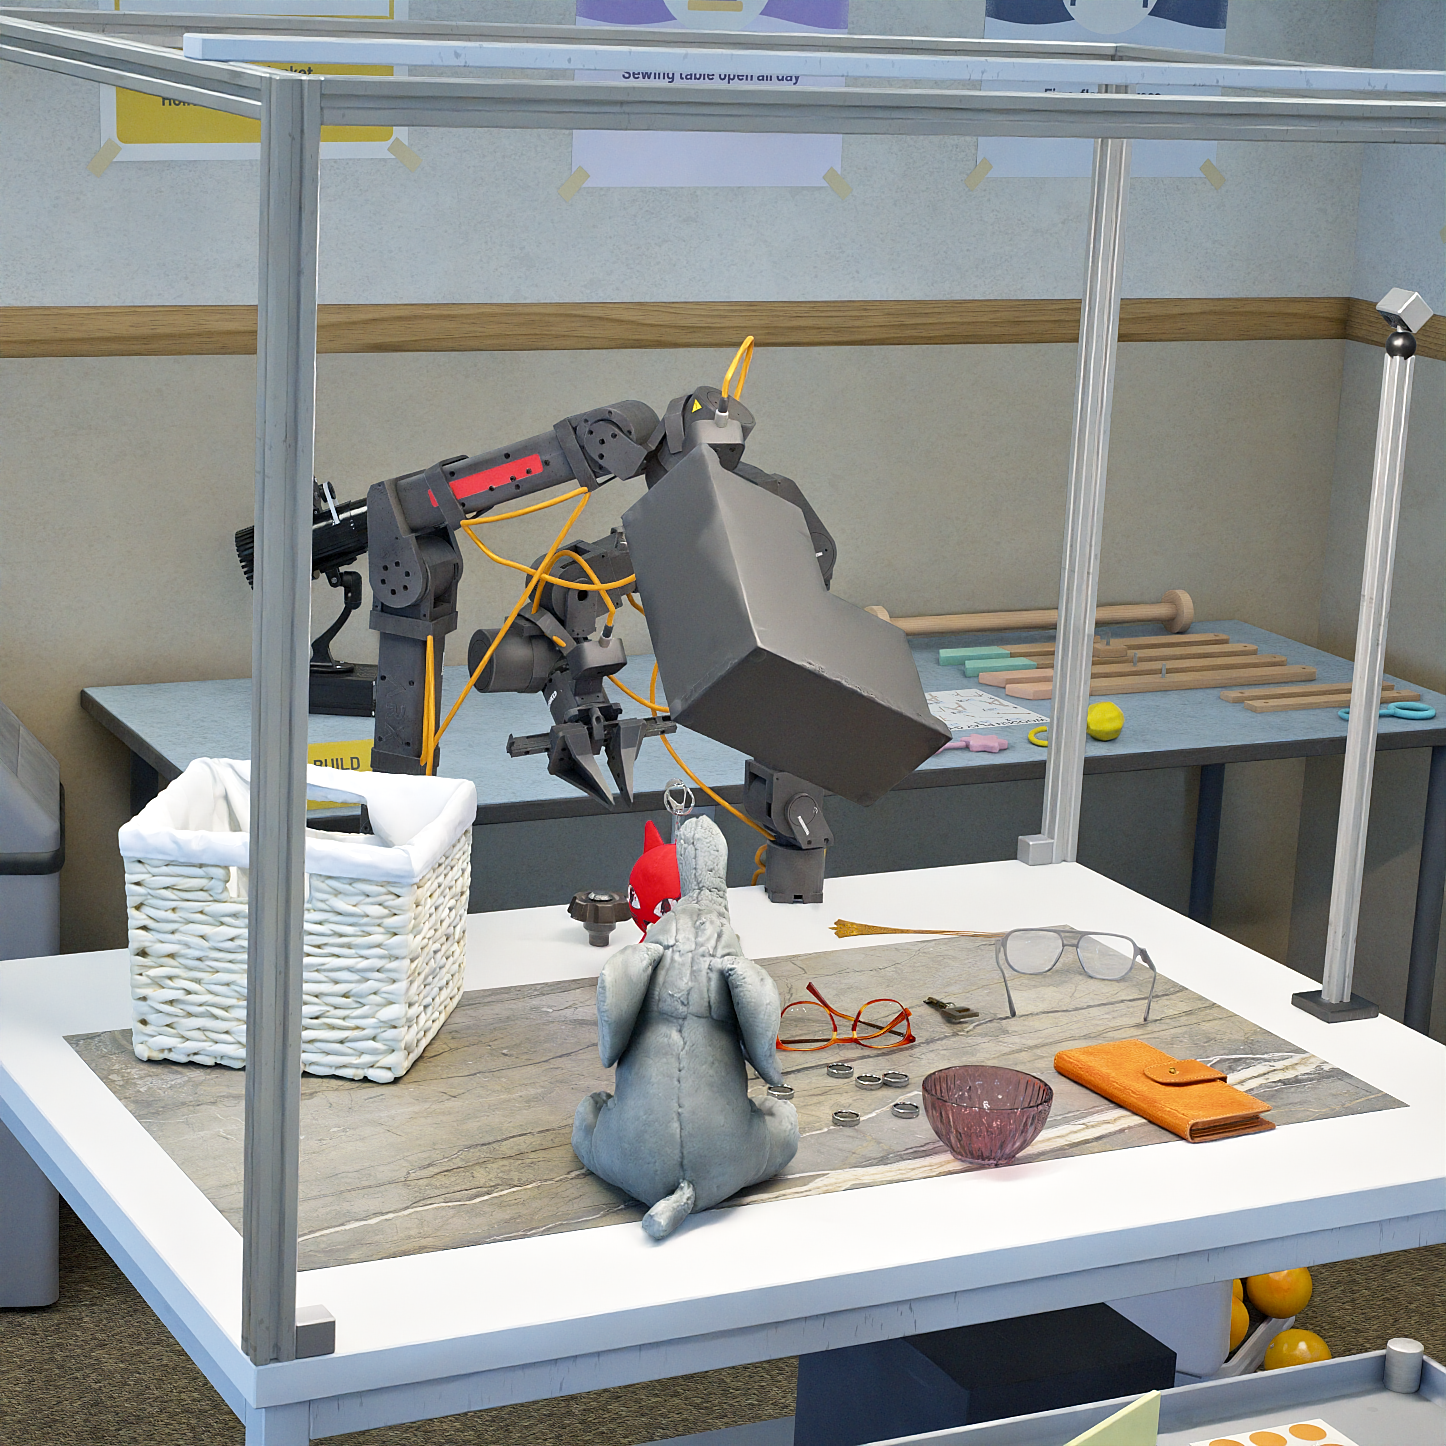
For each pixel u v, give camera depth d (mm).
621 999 2546
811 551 2802
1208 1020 3101
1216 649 5026
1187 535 5275
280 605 2150
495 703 4522
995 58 2489
